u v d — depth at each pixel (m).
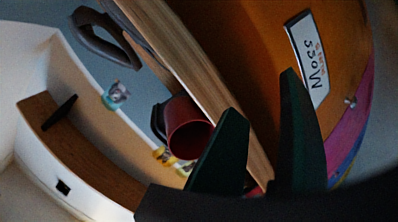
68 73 0.458
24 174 0.531
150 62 0.517
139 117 0.603
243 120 0.090
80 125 0.552
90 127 0.567
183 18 0.102
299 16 0.114
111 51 0.231
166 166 0.725
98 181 0.479
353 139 0.327
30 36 0.225
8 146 0.350
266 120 0.156
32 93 0.416
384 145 0.281
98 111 0.552
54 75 0.437
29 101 0.310
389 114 0.225
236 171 0.069
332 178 0.400
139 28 0.075
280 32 0.121
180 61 0.087
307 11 0.112
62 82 0.461
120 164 0.670
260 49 0.124
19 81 0.298
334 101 0.185
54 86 0.453
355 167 0.647
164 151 0.688
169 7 0.073
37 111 0.342
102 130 0.586
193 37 0.083
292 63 0.137
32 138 0.486
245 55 0.124
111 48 0.230
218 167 0.064
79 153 0.477
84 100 0.519
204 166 0.061
